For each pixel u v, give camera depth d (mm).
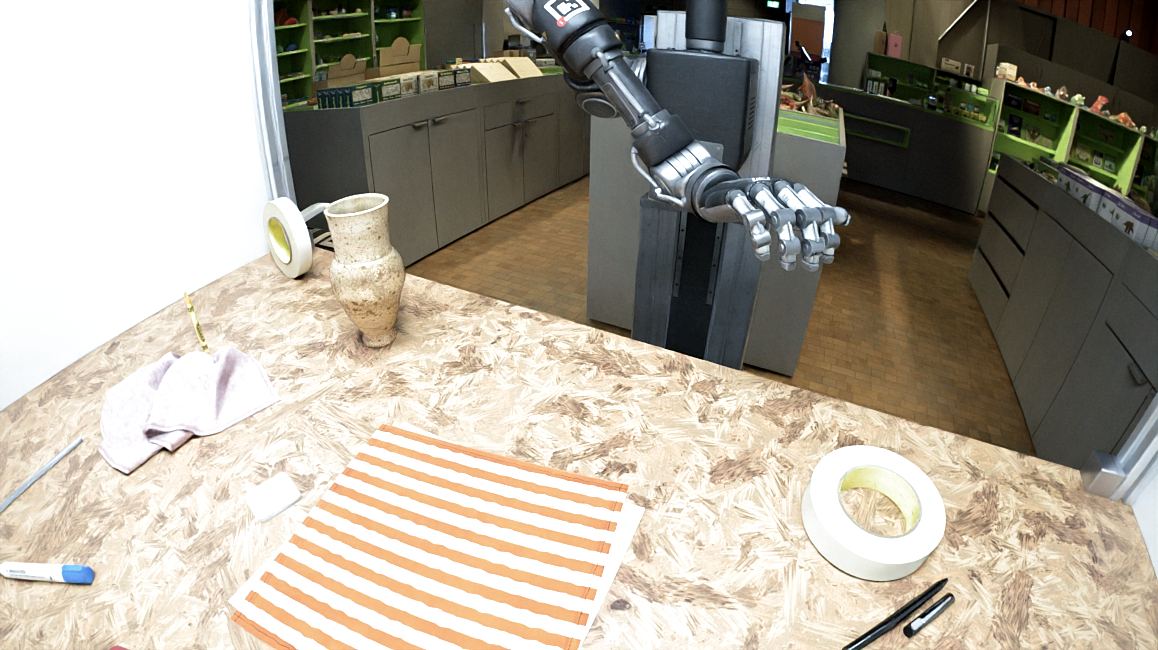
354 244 496
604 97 740
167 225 630
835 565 323
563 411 490
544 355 570
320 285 718
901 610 273
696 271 1010
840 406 489
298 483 393
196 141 634
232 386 490
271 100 711
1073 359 1215
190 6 529
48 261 452
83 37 398
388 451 433
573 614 305
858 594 301
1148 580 223
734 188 419
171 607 263
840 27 5859
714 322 1046
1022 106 3517
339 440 443
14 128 353
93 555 279
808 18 5783
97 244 523
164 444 393
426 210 2618
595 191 1869
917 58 5357
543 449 446
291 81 4501
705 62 647
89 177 483
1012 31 4355
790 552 342
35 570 233
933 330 2137
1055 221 1497
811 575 322
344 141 2155
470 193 2908
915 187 4312
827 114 2379
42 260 443
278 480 393
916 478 359
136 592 264
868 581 309
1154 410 277
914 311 2300
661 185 565
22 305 424
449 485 403
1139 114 3352
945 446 424
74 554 273
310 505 374
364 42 4865
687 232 979
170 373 449
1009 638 235
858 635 272
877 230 3362
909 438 439
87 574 254
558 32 517
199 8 545
